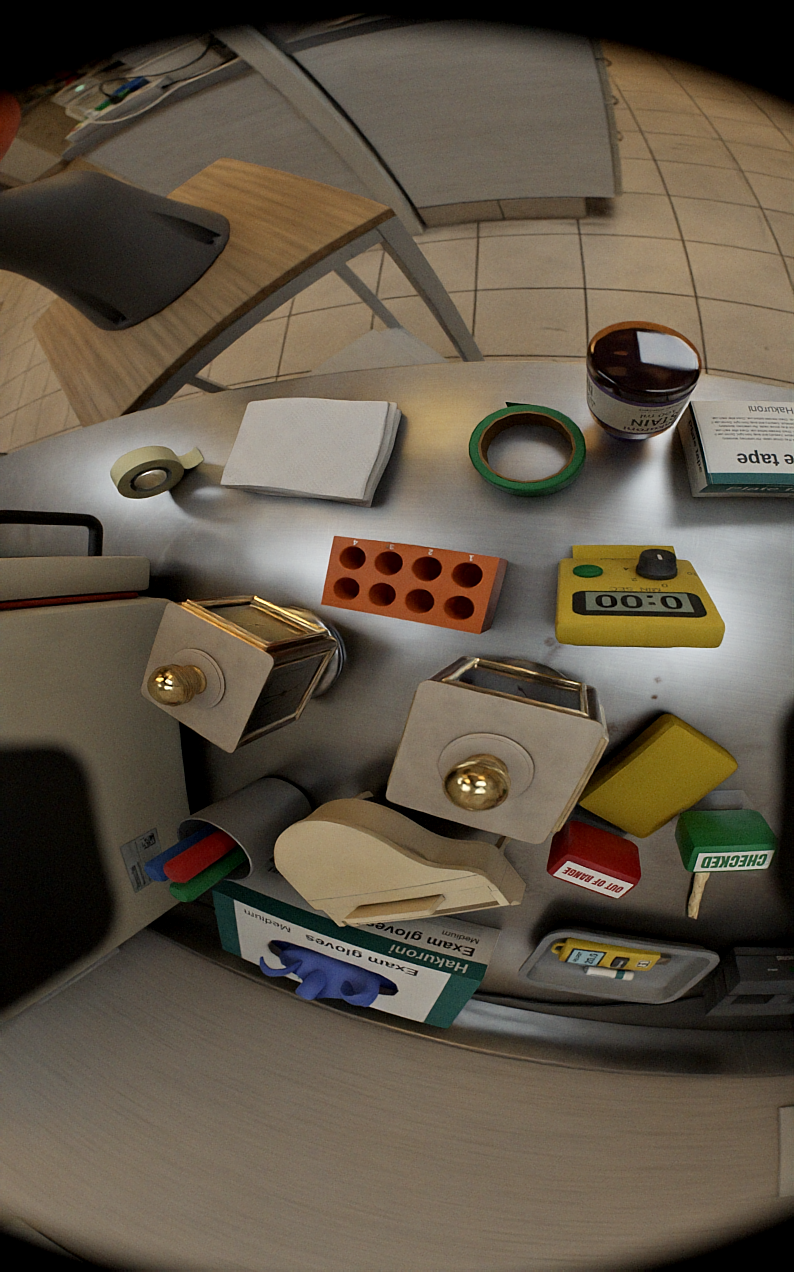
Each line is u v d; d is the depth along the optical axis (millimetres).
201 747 394
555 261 807
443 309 462
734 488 183
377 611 264
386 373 257
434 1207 108
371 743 327
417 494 272
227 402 304
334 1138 187
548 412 214
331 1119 209
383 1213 102
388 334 915
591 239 738
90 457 373
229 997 352
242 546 328
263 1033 309
